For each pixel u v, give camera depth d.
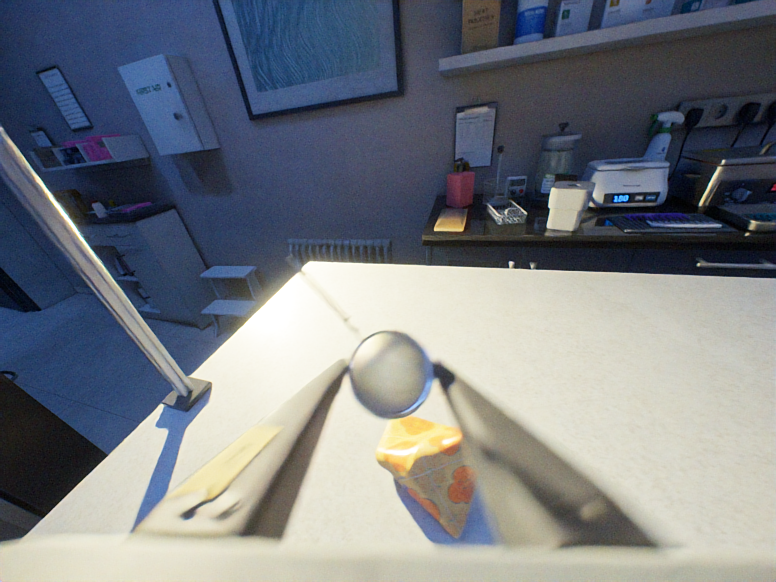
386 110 1.167
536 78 0.975
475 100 1.060
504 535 0.062
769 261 0.673
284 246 1.752
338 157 1.337
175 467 0.383
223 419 0.441
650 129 0.895
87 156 1.572
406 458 0.317
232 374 0.524
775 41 0.778
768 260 0.673
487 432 0.081
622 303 0.566
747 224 0.665
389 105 1.154
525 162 1.125
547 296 0.616
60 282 2.815
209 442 0.410
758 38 0.784
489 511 0.072
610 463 0.326
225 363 0.552
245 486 0.060
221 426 0.430
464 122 1.092
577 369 0.443
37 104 1.697
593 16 0.855
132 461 0.397
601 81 0.930
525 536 0.053
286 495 0.068
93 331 2.251
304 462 0.082
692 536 0.264
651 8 0.748
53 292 2.769
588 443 0.348
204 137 1.396
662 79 0.886
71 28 1.364
